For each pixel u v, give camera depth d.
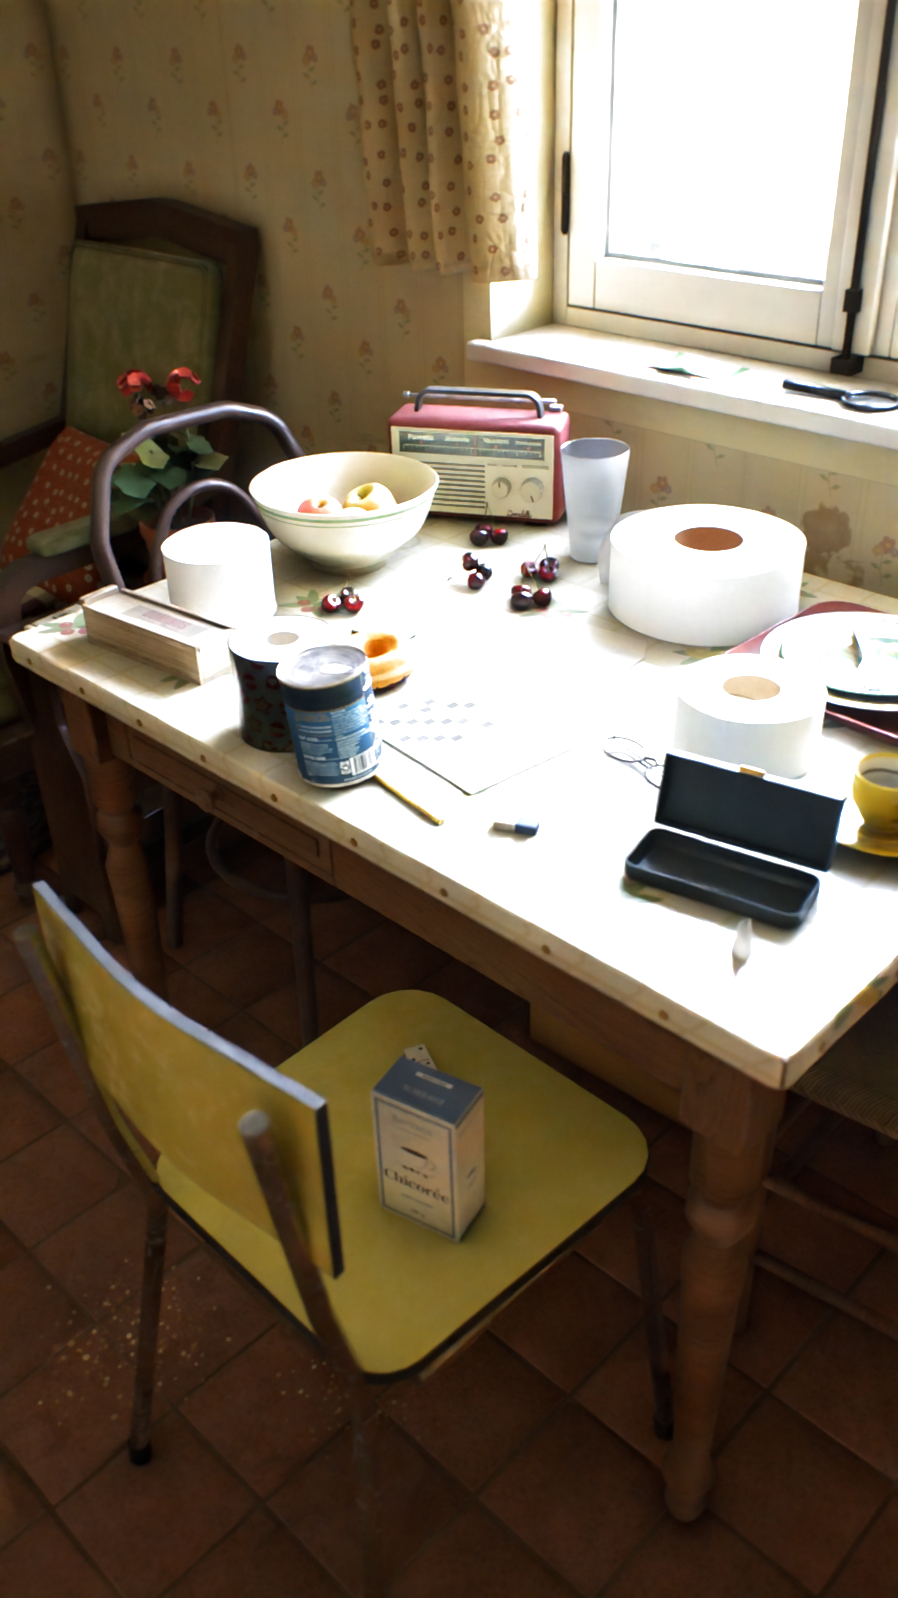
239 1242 1.194
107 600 1.590
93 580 2.394
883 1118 1.322
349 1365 1.045
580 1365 1.584
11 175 2.520
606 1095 1.960
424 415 1.851
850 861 1.164
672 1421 1.486
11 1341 1.635
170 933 2.267
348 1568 1.391
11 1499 1.465
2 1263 1.735
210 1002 2.164
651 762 1.318
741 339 1.868
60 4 2.417
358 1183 1.248
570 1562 1.389
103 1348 1.623
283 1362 1.599
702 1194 1.141
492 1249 1.179
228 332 2.298
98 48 2.390
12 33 2.429
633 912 1.111
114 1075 1.070
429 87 1.785
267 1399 1.558
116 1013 0.998
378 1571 1.157
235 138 2.231
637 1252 1.333
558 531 1.862
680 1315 1.259
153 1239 1.295
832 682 1.391
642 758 1.290
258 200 2.252
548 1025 2.021
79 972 1.045
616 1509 1.435
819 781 1.278
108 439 2.533
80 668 1.537
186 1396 1.567
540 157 1.948
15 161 2.516
